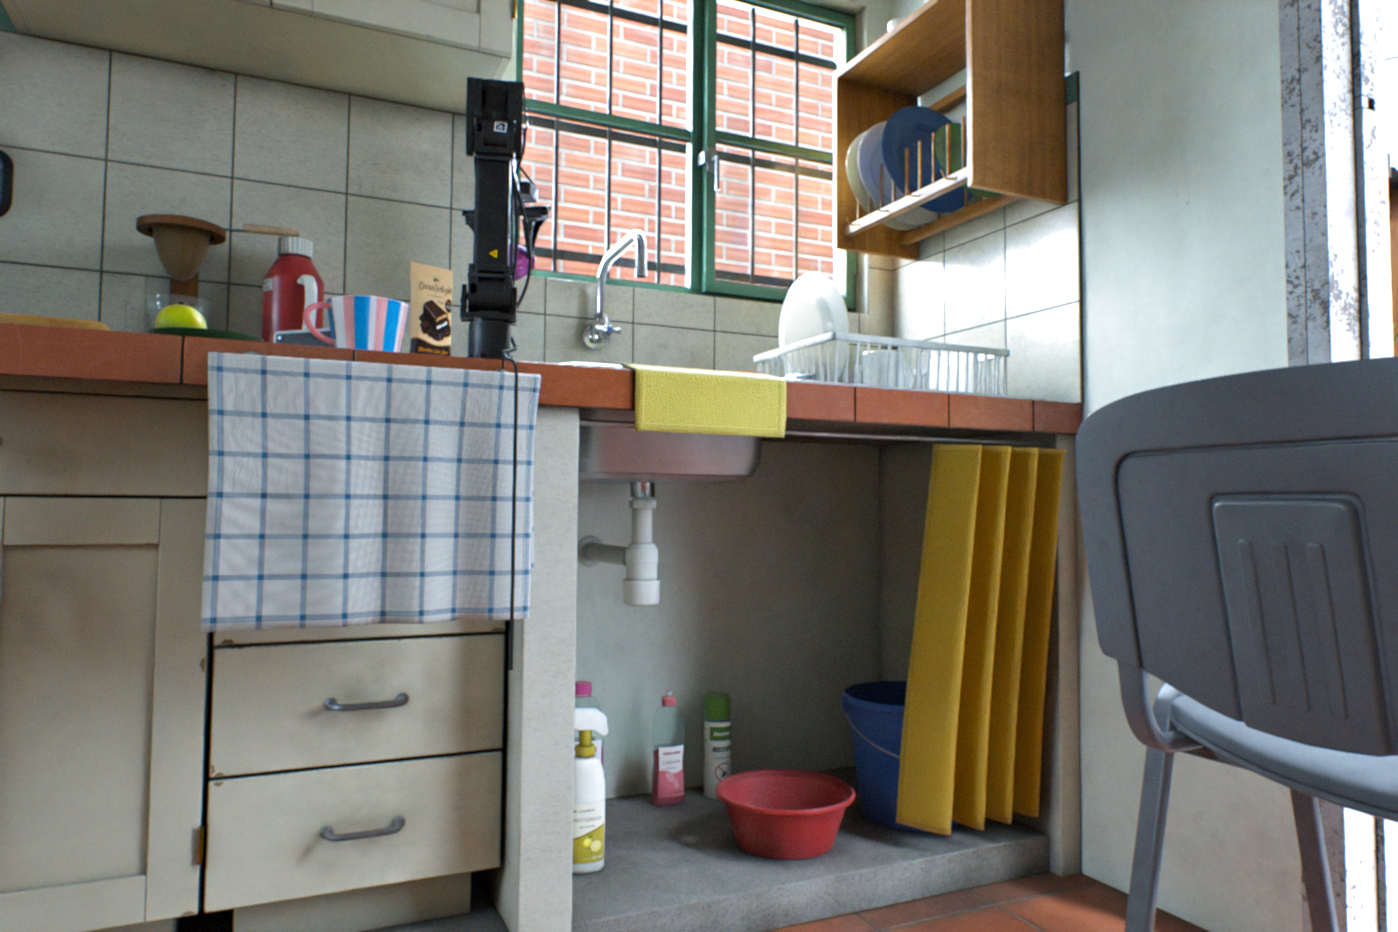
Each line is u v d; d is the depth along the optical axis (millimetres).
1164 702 1072
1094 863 1739
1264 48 1483
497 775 1386
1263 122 1481
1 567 1144
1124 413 917
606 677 1997
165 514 1219
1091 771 1752
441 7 1609
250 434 1133
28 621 1158
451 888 1403
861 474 2298
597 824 1576
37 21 1555
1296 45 1432
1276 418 767
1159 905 1611
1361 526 730
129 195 1654
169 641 1215
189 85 1702
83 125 1630
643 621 2039
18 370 1079
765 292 2237
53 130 1610
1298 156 1424
